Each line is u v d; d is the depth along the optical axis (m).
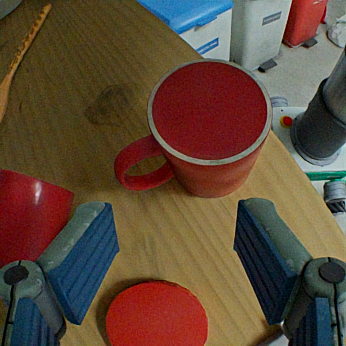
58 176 0.270
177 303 0.198
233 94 0.155
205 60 0.164
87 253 0.072
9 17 0.421
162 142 0.152
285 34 1.228
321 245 0.204
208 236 0.227
